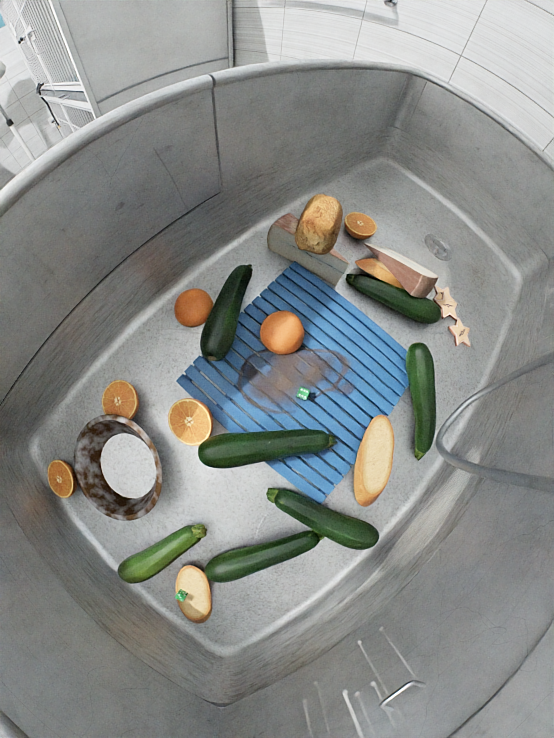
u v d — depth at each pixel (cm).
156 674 16.3
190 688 16.7
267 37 44.7
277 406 41.6
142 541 34.9
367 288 46.4
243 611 32.3
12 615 9.6
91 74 33.4
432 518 31.3
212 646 28.6
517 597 10.0
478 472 21.6
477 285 53.0
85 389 41.2
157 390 42.3
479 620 11.1
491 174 41.7
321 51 42.9
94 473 35.9
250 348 45.1
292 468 40.4
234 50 54.9
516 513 18.0
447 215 59.2
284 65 20.2
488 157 38.6
